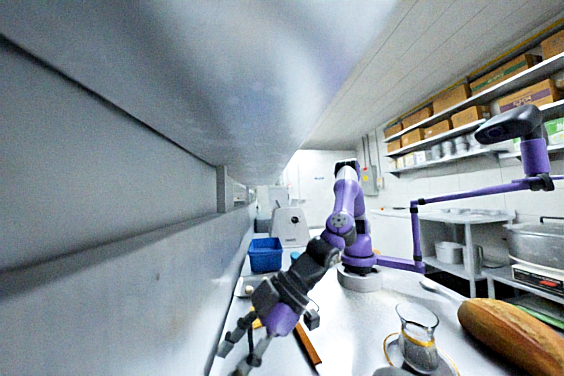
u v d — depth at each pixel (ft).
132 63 0.396
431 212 6.668
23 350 0.214
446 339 0.953
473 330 0.889
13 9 0.255
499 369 0.750
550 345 0.672
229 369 0.864
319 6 0.297
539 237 3.269
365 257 1.643
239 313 1.340
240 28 0.333
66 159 0.431
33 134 0.361
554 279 2.981
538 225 3.479
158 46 0.357
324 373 0.808
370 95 7.334
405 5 3.614
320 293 1.586
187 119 0.714
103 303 0.341
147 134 0.780
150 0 0.268
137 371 0.413
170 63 0.408
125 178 0.641
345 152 13.896
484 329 0.837
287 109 0.685
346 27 0.339
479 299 0.970
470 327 0.907
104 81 0.446
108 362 0.338
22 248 0.335
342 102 7.891
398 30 4.237
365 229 1.686
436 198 1.327
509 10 3.651
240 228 2.481
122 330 0.382
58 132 0.413
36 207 0.363
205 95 0.556
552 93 3.584
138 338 0.429
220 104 0.618
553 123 3.729
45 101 0.384
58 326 0.258
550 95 3.594
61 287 0.267
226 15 0.305
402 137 8.269
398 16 3.868
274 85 0.528
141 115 0.647
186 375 0.657
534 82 4.243
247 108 0.660
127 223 0.641
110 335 0.350
